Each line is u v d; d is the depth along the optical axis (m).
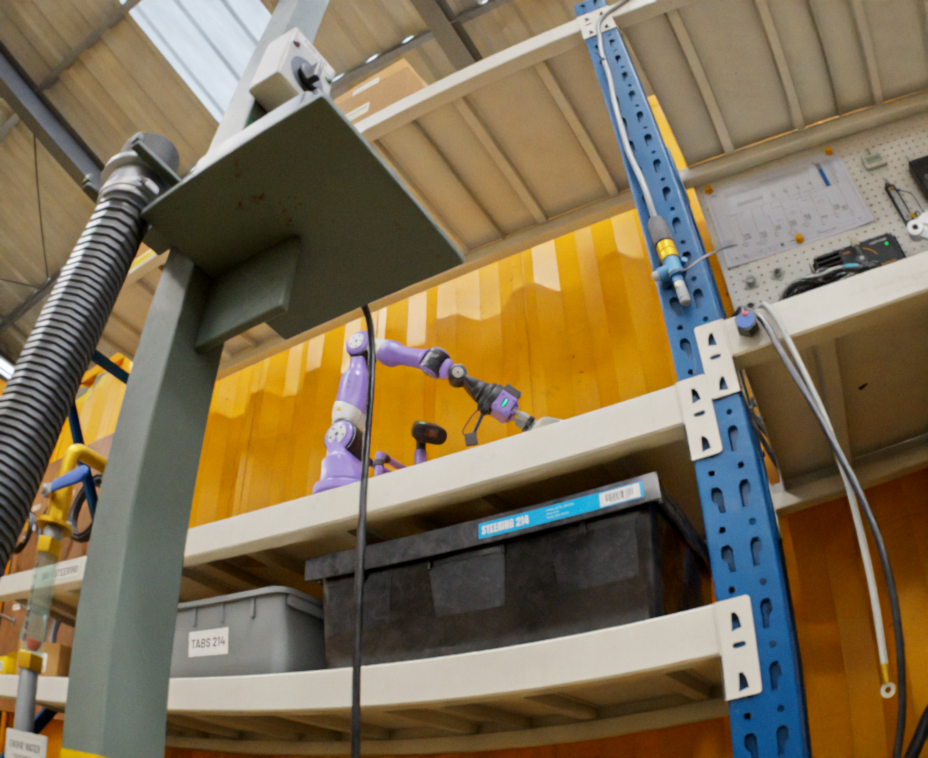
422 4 4.418
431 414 2.130
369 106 1.901
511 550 0.985
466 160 1.918
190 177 0.652
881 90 1.634
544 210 2.069
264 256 0.727
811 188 1.701
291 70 0.934
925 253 0.820
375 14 4.939
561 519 0.952
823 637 1.271
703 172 1.870
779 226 1.700
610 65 1.383
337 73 5.360
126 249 0.658
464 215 2.085
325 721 1.335
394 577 1.060
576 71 1.679
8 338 7.828
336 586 1.103
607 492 0.937
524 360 2.039
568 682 0.804
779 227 1.699
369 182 0.668
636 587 0.872
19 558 2.885
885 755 1.077
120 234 0.653
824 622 1.289
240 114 0.936
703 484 0.849
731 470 0.838
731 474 0.835
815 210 1.663
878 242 1.443
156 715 0.518
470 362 2.169
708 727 1.302
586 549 0.928
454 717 1.330
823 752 1.129
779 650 0.696
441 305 2.334
